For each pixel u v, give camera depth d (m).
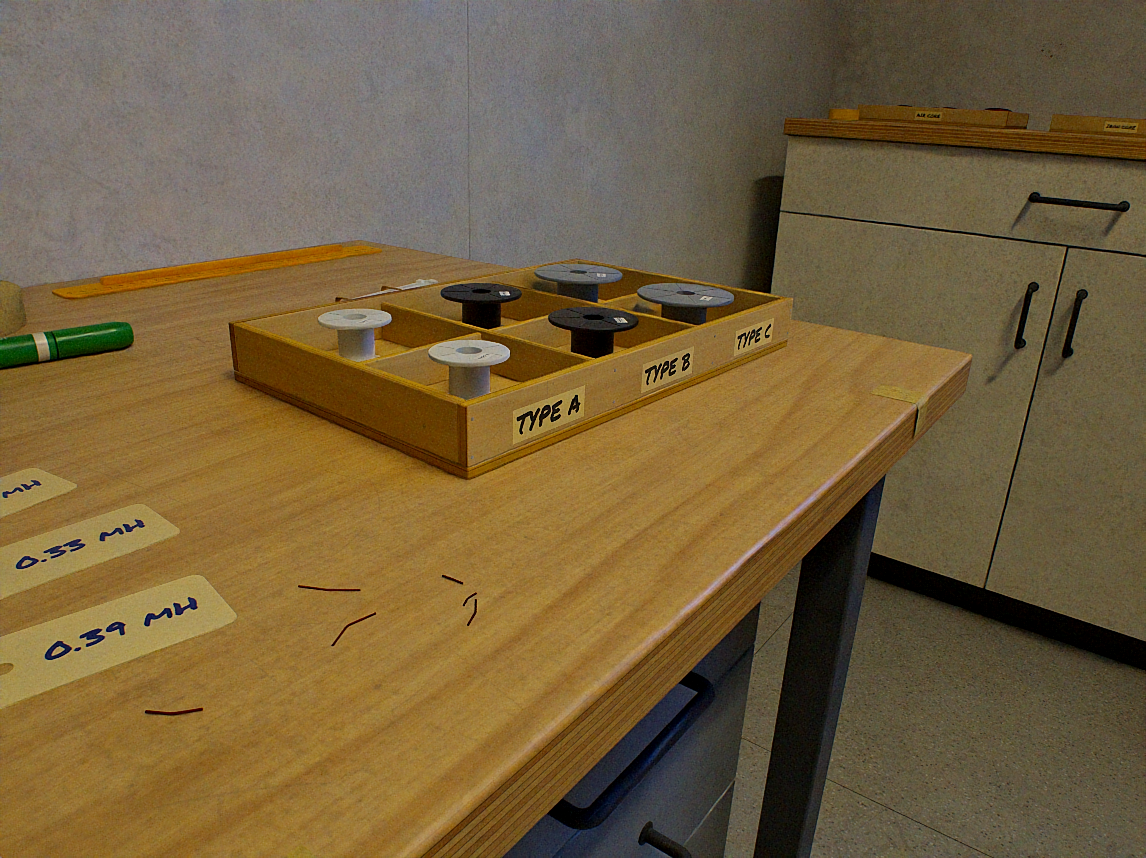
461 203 1.044
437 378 0.453
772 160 1.737
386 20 0.885
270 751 0.205
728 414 0.442
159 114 0.719
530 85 1.091
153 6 0.692
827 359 0.546
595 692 0.232
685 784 0.605
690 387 0.482
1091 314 1.317
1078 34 1.584
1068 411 1.376
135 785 0.192
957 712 1.356
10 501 0.320
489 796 0.199
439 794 0.194
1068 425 1.382
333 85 0.853
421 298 0.548
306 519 0.317
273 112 0.807
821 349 0.568
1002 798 1.183
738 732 0.678
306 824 0.184
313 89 0.836
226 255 0.805
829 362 0.540
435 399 0.354
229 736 0.209
